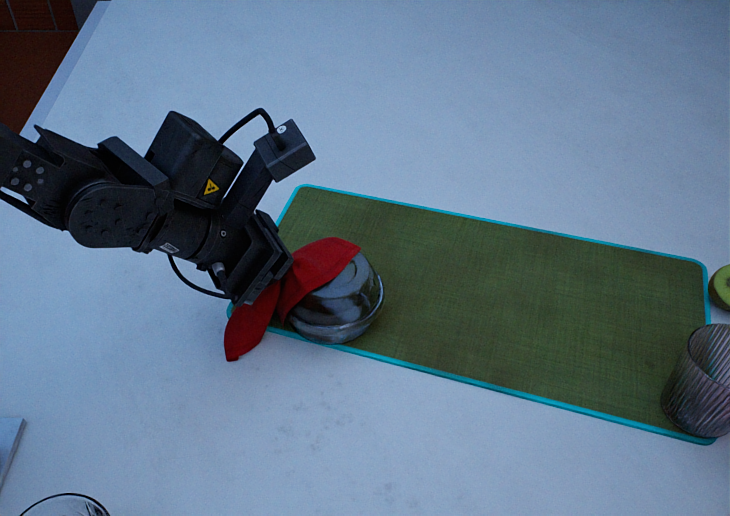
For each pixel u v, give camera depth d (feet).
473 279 2.560
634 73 3.544
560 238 2.692
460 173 3.032
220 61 3.848
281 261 2.047
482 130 3.254
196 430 2.178
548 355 2.299
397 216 2.831
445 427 2.141
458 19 4.062
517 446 2.083
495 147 3.154
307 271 2.265
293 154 1.873
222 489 2.032
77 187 1.661
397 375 2.288
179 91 3.642
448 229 2.760
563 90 3.464
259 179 1.929
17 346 2.459
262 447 2.124
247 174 1.962
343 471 2.053
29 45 10.417
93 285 2.656
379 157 3.144
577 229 2.742
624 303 2.442
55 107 3.591
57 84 3.777
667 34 3.812
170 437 2.165
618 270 2.556
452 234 2.738
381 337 2.388
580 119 3.278
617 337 2.337
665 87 3.437
